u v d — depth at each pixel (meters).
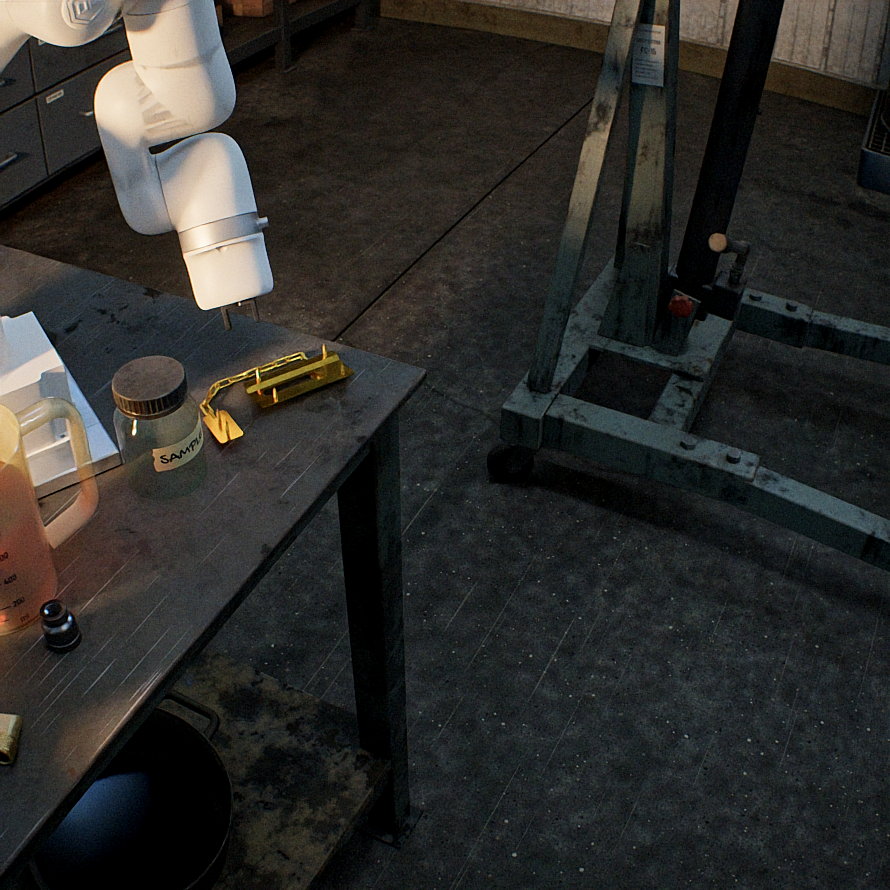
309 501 0.855
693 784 1.591
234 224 0.904
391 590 1.152
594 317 2.256
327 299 2.675
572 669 1.778
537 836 1.517
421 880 1.452
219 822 1.259
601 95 1.757
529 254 2.879
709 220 1.923
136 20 0.770
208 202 0.893
